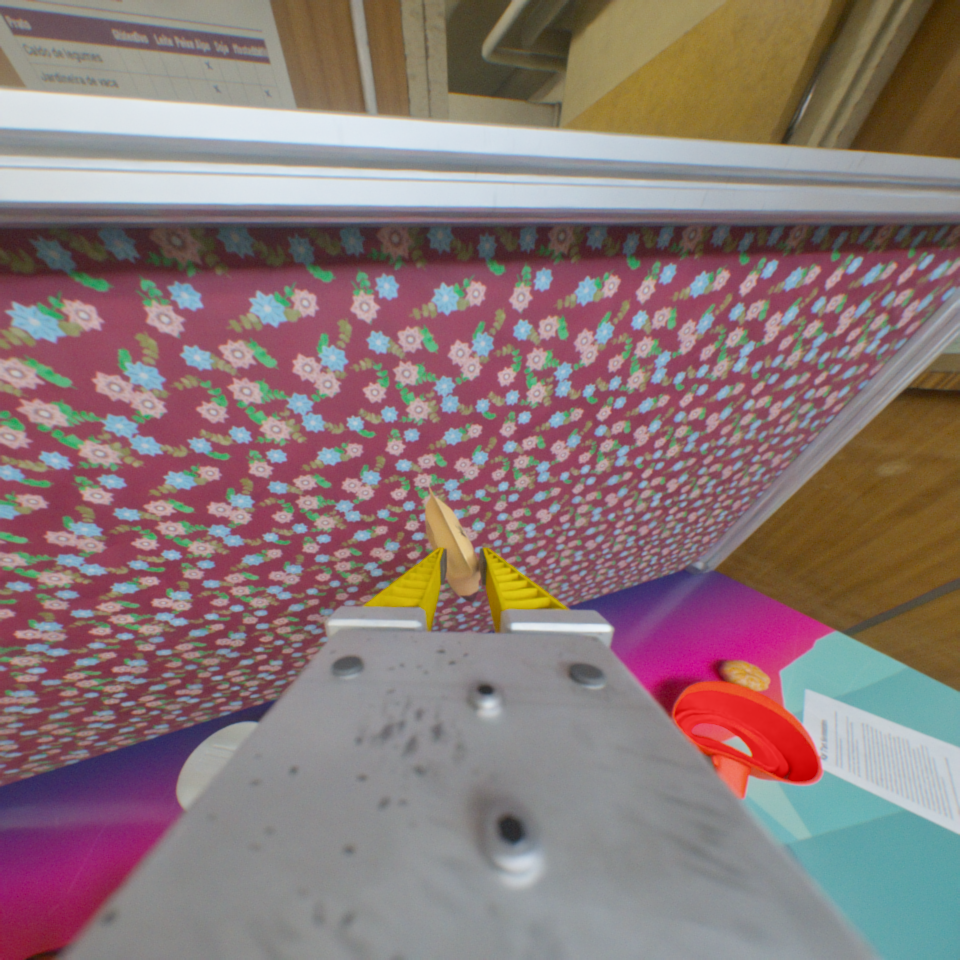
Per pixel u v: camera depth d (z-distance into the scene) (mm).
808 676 507
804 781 365
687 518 544
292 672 490
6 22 320
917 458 748
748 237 230
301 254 163
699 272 237
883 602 896
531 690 53
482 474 316
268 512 269
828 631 573
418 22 395
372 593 405
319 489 268
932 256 298
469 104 1206
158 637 337
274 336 184
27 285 143
